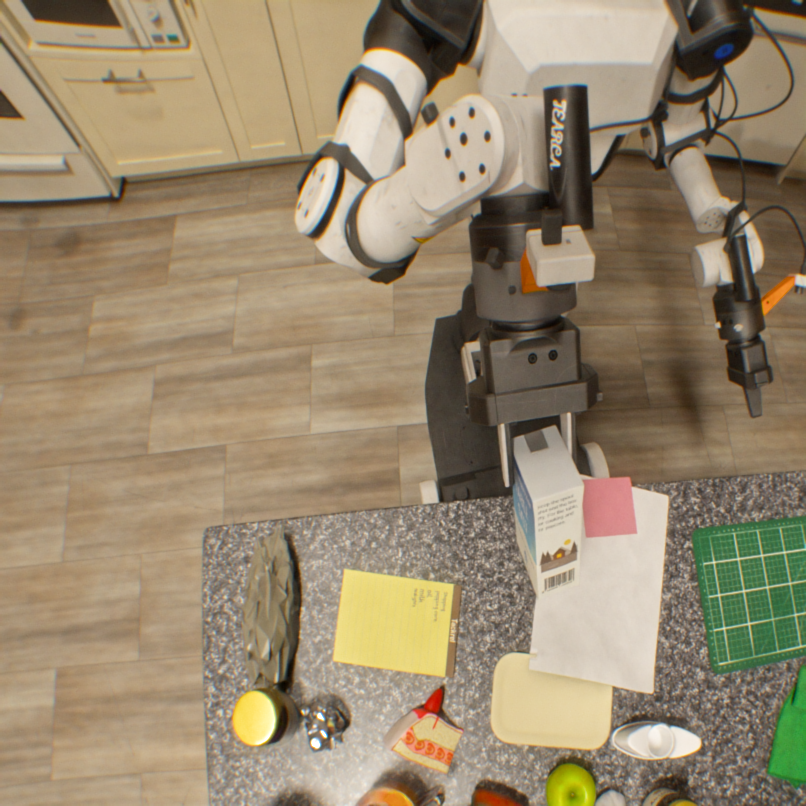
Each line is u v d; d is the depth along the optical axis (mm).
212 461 1781
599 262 2195
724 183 2424
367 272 587
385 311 2004
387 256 538
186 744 1565
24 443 1681
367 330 1976
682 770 891
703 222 981
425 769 834
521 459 531
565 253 329
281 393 1873
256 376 1873
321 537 890
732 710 926
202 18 1464
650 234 2272
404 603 879
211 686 808
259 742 700
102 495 1690
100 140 1725
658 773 884
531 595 921
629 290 2184
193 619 1656
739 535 999
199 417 1808
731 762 905
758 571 989
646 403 2074
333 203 539
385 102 582
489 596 910
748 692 938
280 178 2081
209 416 1814
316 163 581
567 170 394
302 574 872
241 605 845
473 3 605
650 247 2255
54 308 1810
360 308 1993
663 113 931
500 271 433
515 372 482
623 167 2345
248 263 1971
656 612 945
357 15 1565
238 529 871
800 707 927
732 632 955
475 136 379
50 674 1534
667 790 834
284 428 1847
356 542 897
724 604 964
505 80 662
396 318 2004
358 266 571
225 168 2048
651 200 2321
